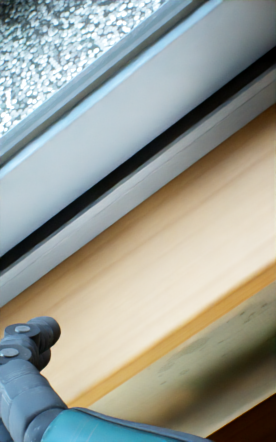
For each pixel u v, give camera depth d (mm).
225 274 228
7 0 2831
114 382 244
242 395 500
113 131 234
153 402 385
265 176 239
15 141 225
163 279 242
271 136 246
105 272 259
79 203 264
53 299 267
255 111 250
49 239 255
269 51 247
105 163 248
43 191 244
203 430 544
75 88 220
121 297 248
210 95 245
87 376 240
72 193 254
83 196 265
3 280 263
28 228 259
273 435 391
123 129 236
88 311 254
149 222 258
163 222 255
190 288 233
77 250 273
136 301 244
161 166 250
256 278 224
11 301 280
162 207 258
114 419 116
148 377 337
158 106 235
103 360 239
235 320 328
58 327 186
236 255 229
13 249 273
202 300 228
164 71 221
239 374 435
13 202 240
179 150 246
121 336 240
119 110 226
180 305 232
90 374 239
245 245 229
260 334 375
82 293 260
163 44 212
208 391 432
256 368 445
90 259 266
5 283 266
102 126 229
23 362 145
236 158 250
